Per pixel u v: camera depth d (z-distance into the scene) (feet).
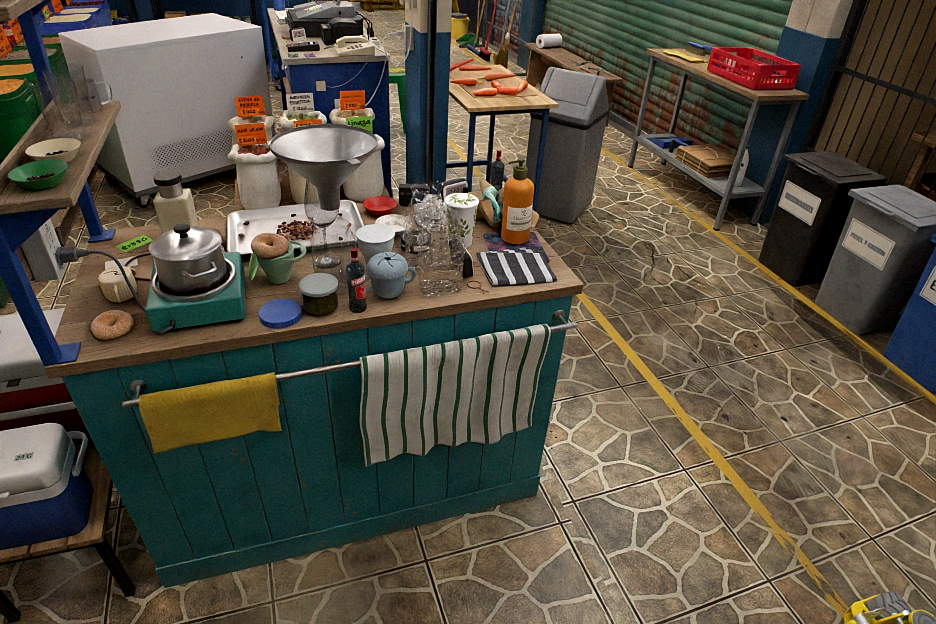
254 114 9.249
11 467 4.176
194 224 5.017
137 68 10.046
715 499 6.478
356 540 5.830
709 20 13.159
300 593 5.373
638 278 10.204
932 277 7.776
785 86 10.574
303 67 9.987
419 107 9.500
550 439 7.095
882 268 8.486
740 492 6.569
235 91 11.592
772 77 10.362
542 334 4.710
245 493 4.957
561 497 6.415
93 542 4.642
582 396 7.733
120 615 5.076
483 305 4.583
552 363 5.271
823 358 8.642
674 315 9.351
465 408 4.878
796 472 6.838
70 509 4.491
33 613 5.015
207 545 5.186
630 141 15.984
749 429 7.382
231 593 5.326
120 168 11.026
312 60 9.909
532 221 5.616
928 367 8.069
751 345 8.814
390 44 24.333
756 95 10.187
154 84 10.380
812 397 7.927
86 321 4.081
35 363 4.766
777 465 6.916
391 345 4.537
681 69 12.044
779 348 8.788
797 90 10.681
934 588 5.650
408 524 5.957
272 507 5.170
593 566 5.756
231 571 5.482
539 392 5.446
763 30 11.765
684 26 13.969
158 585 5.333
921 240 8.107
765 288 10.168
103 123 4.106
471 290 4.644
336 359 4.439
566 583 5.597
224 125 11.736
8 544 4.455
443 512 6.034
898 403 7.902
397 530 5.957
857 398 7.950
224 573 5.466
